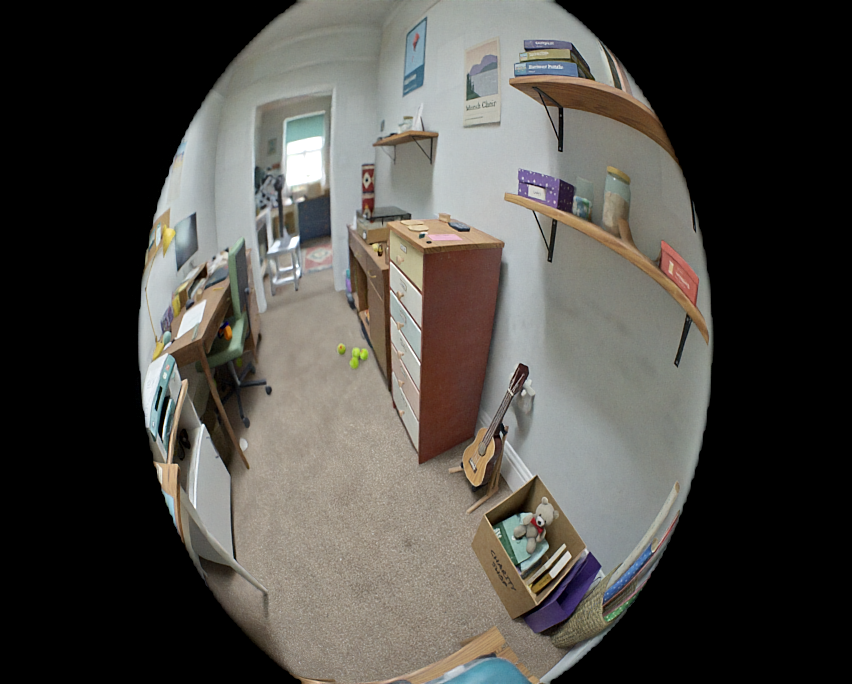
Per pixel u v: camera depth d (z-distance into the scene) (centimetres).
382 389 173.4
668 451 37.8
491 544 79.7
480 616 70.5
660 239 37.5
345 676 41.4
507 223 98.8
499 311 114.6
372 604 73.8
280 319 237.2
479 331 112.7
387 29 160.9
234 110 130.6
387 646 59.2
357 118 219.4
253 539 79.5
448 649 59.2
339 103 201.4
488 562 83.0
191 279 99.0
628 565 35.6
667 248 29.1
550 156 69.5
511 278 103.4
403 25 132.1
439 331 101.3
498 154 93.2
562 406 85.9
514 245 97.8
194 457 62.2
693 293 21.6
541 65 42.6
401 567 88.7
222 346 113.5
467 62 89.8
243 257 122.3
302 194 463.8
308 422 144.9
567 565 73.1
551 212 57.4
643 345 49.9
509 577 68.8
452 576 86.1
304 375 177.1
